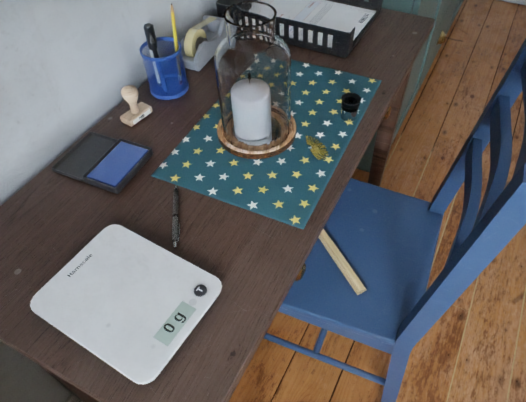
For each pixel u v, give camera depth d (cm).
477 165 86.4
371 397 126.0
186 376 56.0
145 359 55.7
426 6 145.7
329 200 74.3
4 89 71.2
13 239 70.7
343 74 97.8
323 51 103.1
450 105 210.6
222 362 57.0
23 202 75.7
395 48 104.2
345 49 100.0
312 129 86.1
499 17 263.0
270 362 133.2
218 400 54.0
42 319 61.6
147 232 70.9
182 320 59.0
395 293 96.6
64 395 114.5
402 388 127.4
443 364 131.5
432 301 74.1
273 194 75.4
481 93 215.9
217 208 73.8
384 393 109.9
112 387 55.3
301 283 98.8
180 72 94.0
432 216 110.1
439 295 72.1
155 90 92.4
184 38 99.4
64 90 81.9
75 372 56.7
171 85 96.3
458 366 131.0
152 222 72.2
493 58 235.2
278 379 129.9
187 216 72.8
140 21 93.3
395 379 101.6
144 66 90.3
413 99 199.6
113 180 76.6
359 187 117.0
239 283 64.5
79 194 76.6
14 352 93.2
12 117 74.2
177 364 57.0
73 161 81.5
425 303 75.4
